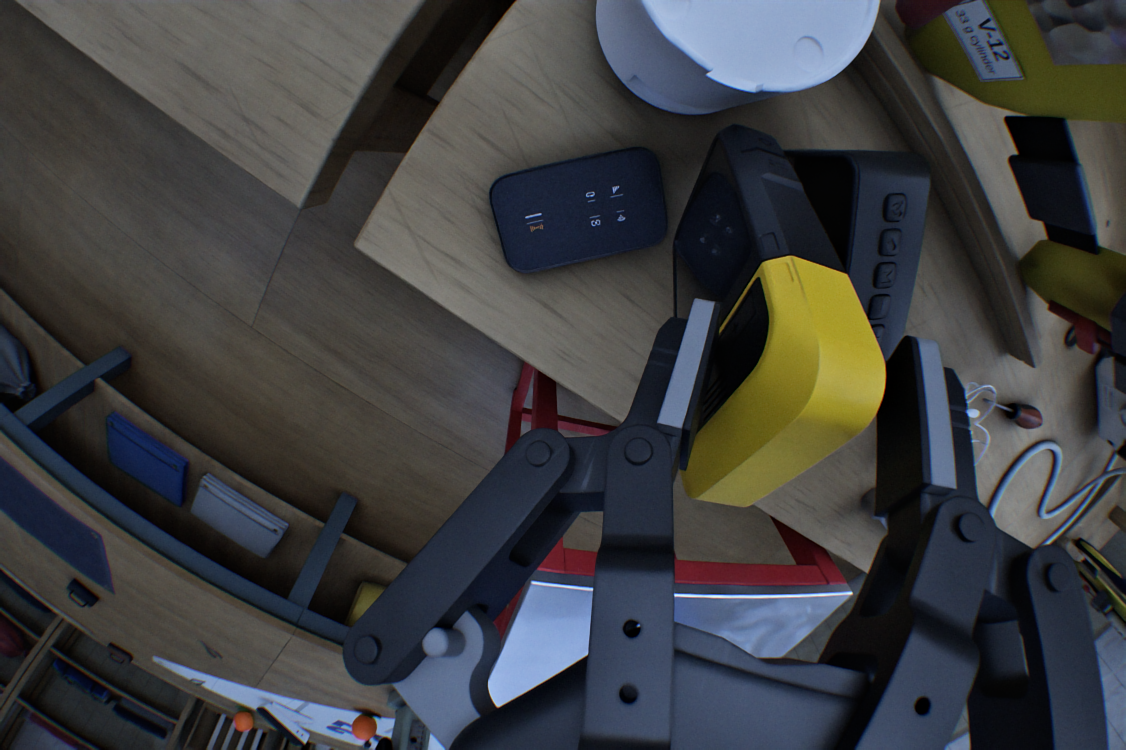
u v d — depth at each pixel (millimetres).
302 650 942
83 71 728
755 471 91
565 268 245
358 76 189
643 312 260
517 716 50
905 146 218
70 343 1110
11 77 652
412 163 213
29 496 671
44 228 909
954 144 186
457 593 62
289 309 1135
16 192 830
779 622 412
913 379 71
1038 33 102
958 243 248
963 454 61
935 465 59
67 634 1687
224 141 195
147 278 1044
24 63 649
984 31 126
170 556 833
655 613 51
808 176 152
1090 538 542
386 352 1217
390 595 63
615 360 274
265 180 208
